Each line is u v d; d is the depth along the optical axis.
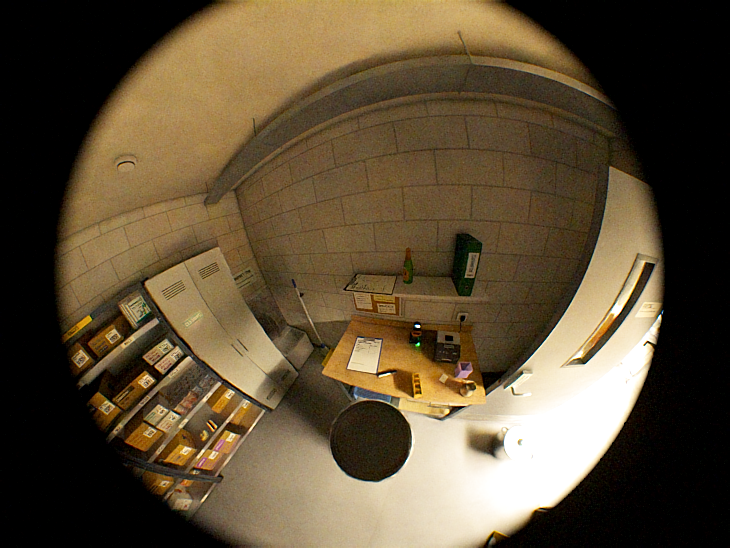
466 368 0.649
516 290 0.660
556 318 0.229
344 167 0.750
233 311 0.918
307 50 0.130
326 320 1.548
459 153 0.499
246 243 1.418
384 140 0.601
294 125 0.413
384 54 0.170
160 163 0.231
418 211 0.732
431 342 0.950
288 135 0.476
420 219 0.748
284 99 0.325
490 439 0.504
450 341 0.776
